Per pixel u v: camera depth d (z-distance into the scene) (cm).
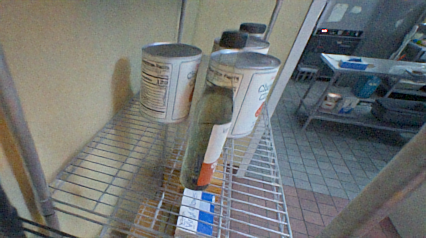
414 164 18.3
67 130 49.9
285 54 174.5
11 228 35.2
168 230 91.2
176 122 65.6
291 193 236.6
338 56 318.3
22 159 35.7
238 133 59.3
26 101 37.2
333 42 458.4
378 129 345.4
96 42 52.6
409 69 279.2
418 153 17.9
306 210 219.9
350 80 471.2
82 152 53.7
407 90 410.8
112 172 84.1
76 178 59.1
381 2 407.4
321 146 306.0
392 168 19.6
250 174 257.5
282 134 327.1
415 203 196.2
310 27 160.4
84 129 56.8
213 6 171.8
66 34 42.4
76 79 48.6
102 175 75.5
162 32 101.5
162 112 63.1
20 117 31.5
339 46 458.8
